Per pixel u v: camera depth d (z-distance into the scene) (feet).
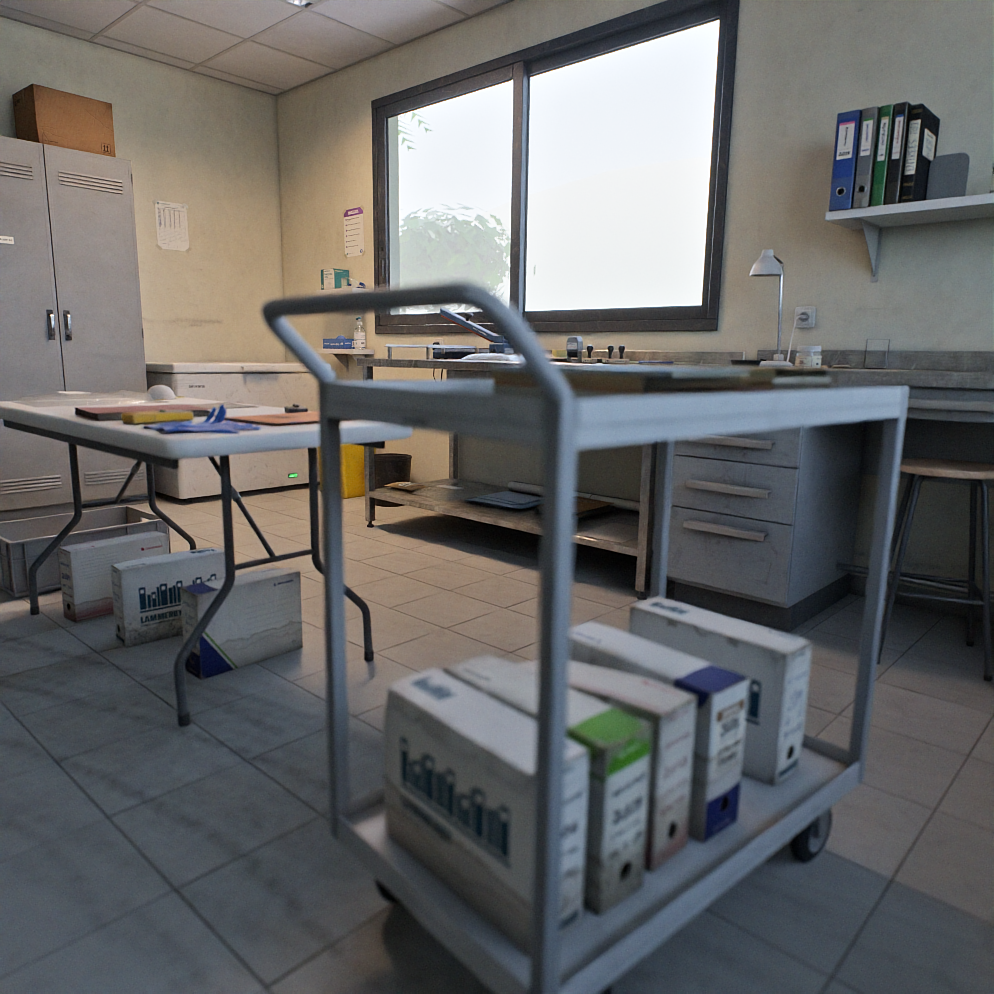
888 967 3.875
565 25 11.972
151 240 15.934
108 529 9.995
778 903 4.317
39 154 12.959
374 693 6.891
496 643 8.133
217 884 4.396
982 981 3.796
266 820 5.000
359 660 7.621
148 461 5.946
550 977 2.851
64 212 13.356
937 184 8.474
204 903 4.243
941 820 5.123
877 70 9.090
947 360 8.907
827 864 4.659
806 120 9.707
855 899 4.361
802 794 4.409
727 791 4.007
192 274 16.664
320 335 17.497
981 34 8.356
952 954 3.966
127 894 4.303
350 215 16.201
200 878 4.443
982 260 8.613
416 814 3.736
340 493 3.717
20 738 5.995
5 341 12.971
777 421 3.348
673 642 4.876
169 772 5.550
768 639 4.536
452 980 3.749
